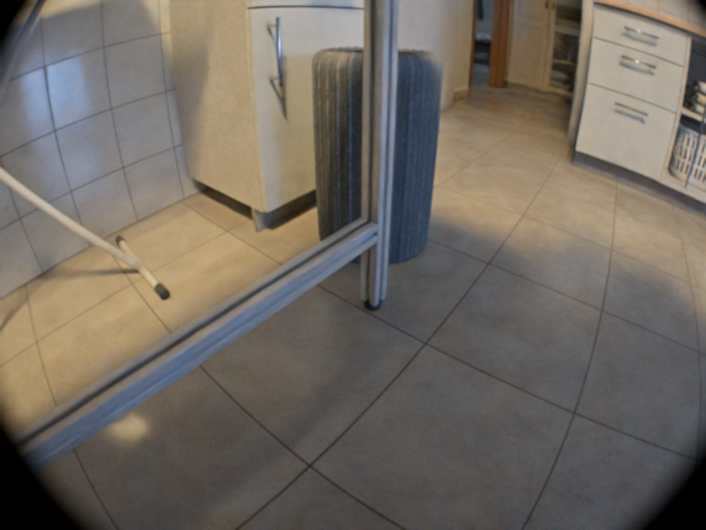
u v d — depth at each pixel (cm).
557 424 50.4
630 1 130.0
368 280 73.8
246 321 46.8
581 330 69.0
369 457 48.3
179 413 52.1
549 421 51.2
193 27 82.4
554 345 66.2
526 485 41.6
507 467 44.9
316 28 83.6
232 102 84.4
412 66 65.3
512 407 54.8
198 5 77.1
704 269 84.6
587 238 101.4
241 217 109.6
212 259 90.9
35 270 78.2
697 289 76.5
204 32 80.1
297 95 88.1
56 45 62.4
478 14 603.4
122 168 96.8
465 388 59.2
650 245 97.9
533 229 105.5
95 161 87.9
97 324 67.2
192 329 41.9
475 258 92.7
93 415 29.1
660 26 93.1
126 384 33.1
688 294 75.1
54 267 83.5
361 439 51.1
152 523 33.4
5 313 63.5
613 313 72.5
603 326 69.3
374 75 52.3
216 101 88.9
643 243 99.0
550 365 61.9
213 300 77.7
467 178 137.0
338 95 69.5
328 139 76.6
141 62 88.1
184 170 117.0
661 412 46.8
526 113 252.8
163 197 113.5
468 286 83.3
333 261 58.8
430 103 72.0
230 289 81.2
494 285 83.4
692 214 120.4
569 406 53.1
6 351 53.2
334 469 46.3
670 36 92.0
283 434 51.2
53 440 24.4
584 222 110.1
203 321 43.1
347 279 85.4
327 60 67.5
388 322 73.7
